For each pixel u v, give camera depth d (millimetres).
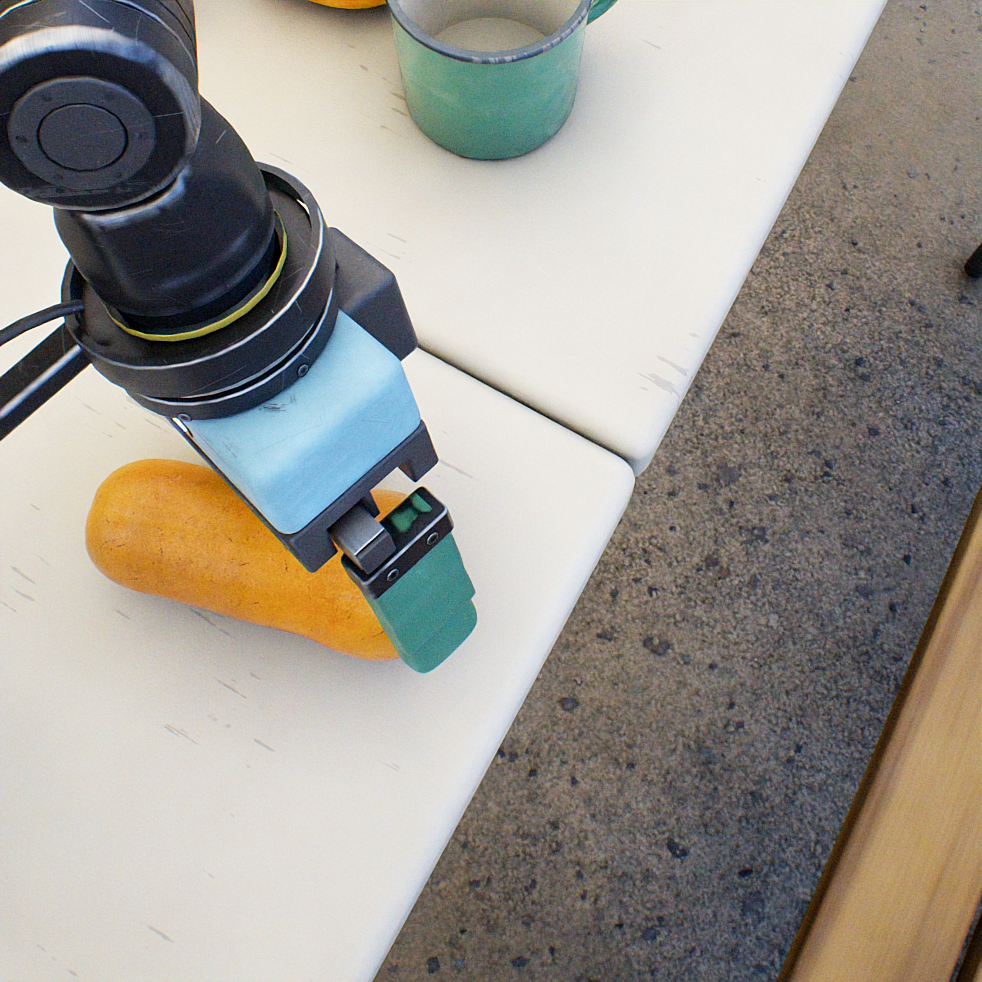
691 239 498
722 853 1067
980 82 1441
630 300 486
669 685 1131
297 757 408
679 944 1033
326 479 299
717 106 527
